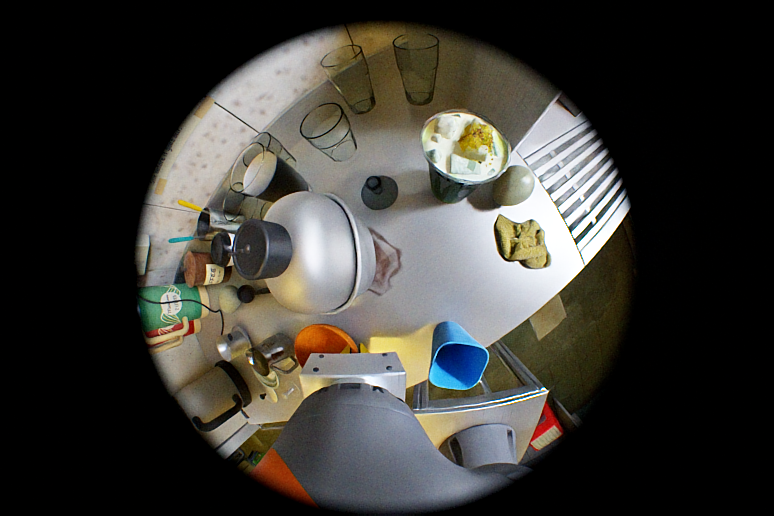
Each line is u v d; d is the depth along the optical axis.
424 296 0.273
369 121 0.276
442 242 0.264
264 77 0.146
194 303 0.339
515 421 0.305
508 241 0.236
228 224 0.289
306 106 0.239
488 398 0.352
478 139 0.130
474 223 0.253
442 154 0.149
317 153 0.298
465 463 0.246
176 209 0.219
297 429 0.061
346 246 0.167
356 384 0.113
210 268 0.295
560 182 0.257
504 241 0.236
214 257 0.234
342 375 0.141
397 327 0.284
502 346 0.592
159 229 0.206
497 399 0.338
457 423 0.337
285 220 0.126
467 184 0.158
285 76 0.166
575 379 0.879
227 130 0.187
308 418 0.069
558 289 0.226
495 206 0.245
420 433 0.073
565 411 0.724
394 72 0.246
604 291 0.819
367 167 0.281
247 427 0.421
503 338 1.026
